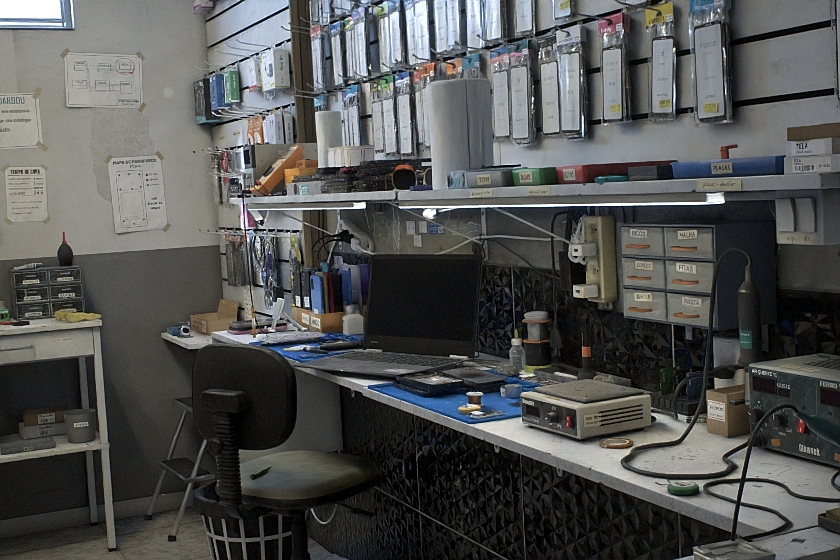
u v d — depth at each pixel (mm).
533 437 1890
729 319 1860
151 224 4607
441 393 2295
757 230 1876
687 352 2129
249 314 4421
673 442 1781
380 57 3231
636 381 2281
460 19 2802
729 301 1858
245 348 2929
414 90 3071
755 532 1356
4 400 4402
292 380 2876
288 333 3389
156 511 4668
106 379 4564
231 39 4343
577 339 2464
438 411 2129
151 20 4569
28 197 4400
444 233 3020
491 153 2339
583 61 2320
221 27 4451
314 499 2948
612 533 2403
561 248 2508
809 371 1629
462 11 2826
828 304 1800
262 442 2905
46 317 4294
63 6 4475
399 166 2555
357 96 3373
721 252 1846
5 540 4386
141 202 4586
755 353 1761
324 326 3368
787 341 1889
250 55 4151
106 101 4507
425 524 3266
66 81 4438
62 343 4064
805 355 1771
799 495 1462
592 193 1750
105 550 4193
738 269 1863
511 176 2025
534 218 2601
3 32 4335
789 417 1655
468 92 2294
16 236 4391
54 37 4414
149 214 4602
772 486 1524
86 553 4169
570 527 2552
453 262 2730
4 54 4340
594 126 2321
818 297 1818
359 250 3468
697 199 1536
